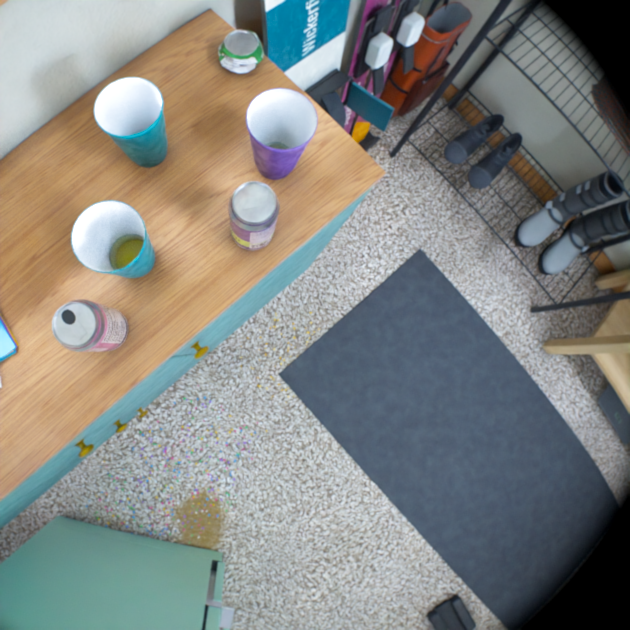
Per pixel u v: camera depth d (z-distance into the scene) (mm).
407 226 1463
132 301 560
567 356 1401
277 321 1410
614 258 1347
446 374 1385
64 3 447
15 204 579
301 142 540
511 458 1344
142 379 555
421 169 1496
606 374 1185
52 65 519
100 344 460
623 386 1169
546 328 1416
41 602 829
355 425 1359
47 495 1318
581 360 1400
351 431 1356
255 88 608
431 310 1416
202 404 1366
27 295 560
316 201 583
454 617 1248
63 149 591
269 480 1336
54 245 570
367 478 1339
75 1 456
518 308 1425
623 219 998
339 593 1281
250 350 1395
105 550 1151
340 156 593
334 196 584
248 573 1290
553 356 1401
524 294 1433
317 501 1327
